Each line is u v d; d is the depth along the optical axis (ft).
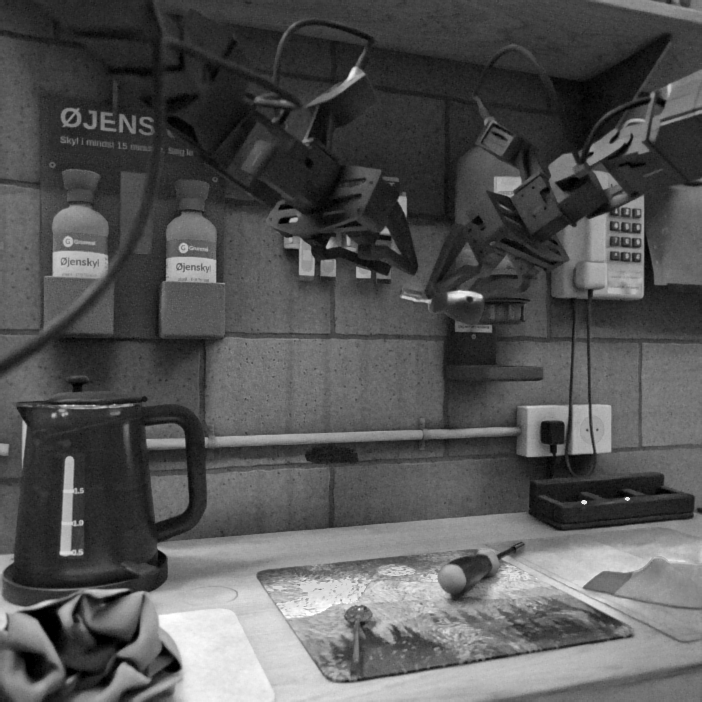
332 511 3.554
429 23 3.369
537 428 3.836
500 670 1.939
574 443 3.919
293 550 3.116
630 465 4.187
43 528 2.427
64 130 3.116
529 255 2.137
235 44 1.435
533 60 1.889
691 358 4.349
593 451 3.840
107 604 1.772
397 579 2.685
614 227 3.953
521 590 2.567
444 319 3.772
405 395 3.693
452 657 1.994
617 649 2.082
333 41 3.566
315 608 2.374
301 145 1.755
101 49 1.215
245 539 3.297
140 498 2.586
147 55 1.238
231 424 3.383
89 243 2.923
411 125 3.711
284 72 3.479
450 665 1.956
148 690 1.663
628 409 4.184
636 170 1.890
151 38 1.143
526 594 2.524
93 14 1.089
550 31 3.445
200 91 1.380
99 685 1.736
